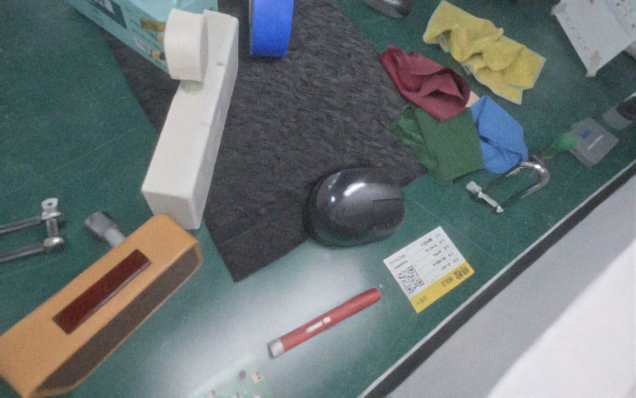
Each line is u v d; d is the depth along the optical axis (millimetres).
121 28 460
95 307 262
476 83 614
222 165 429
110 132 422
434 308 405
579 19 705
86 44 475
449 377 204
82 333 255
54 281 338
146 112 441
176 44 294
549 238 564
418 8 683
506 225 483
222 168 427
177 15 301
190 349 335
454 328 439
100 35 487
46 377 242
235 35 427
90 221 348
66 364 257
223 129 454
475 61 600
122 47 481
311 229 396
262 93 496
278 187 431
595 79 690
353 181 361
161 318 342
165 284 316
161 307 346
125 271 277
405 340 381
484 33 669
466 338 245
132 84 456
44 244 332
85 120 423
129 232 373
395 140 508
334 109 511
